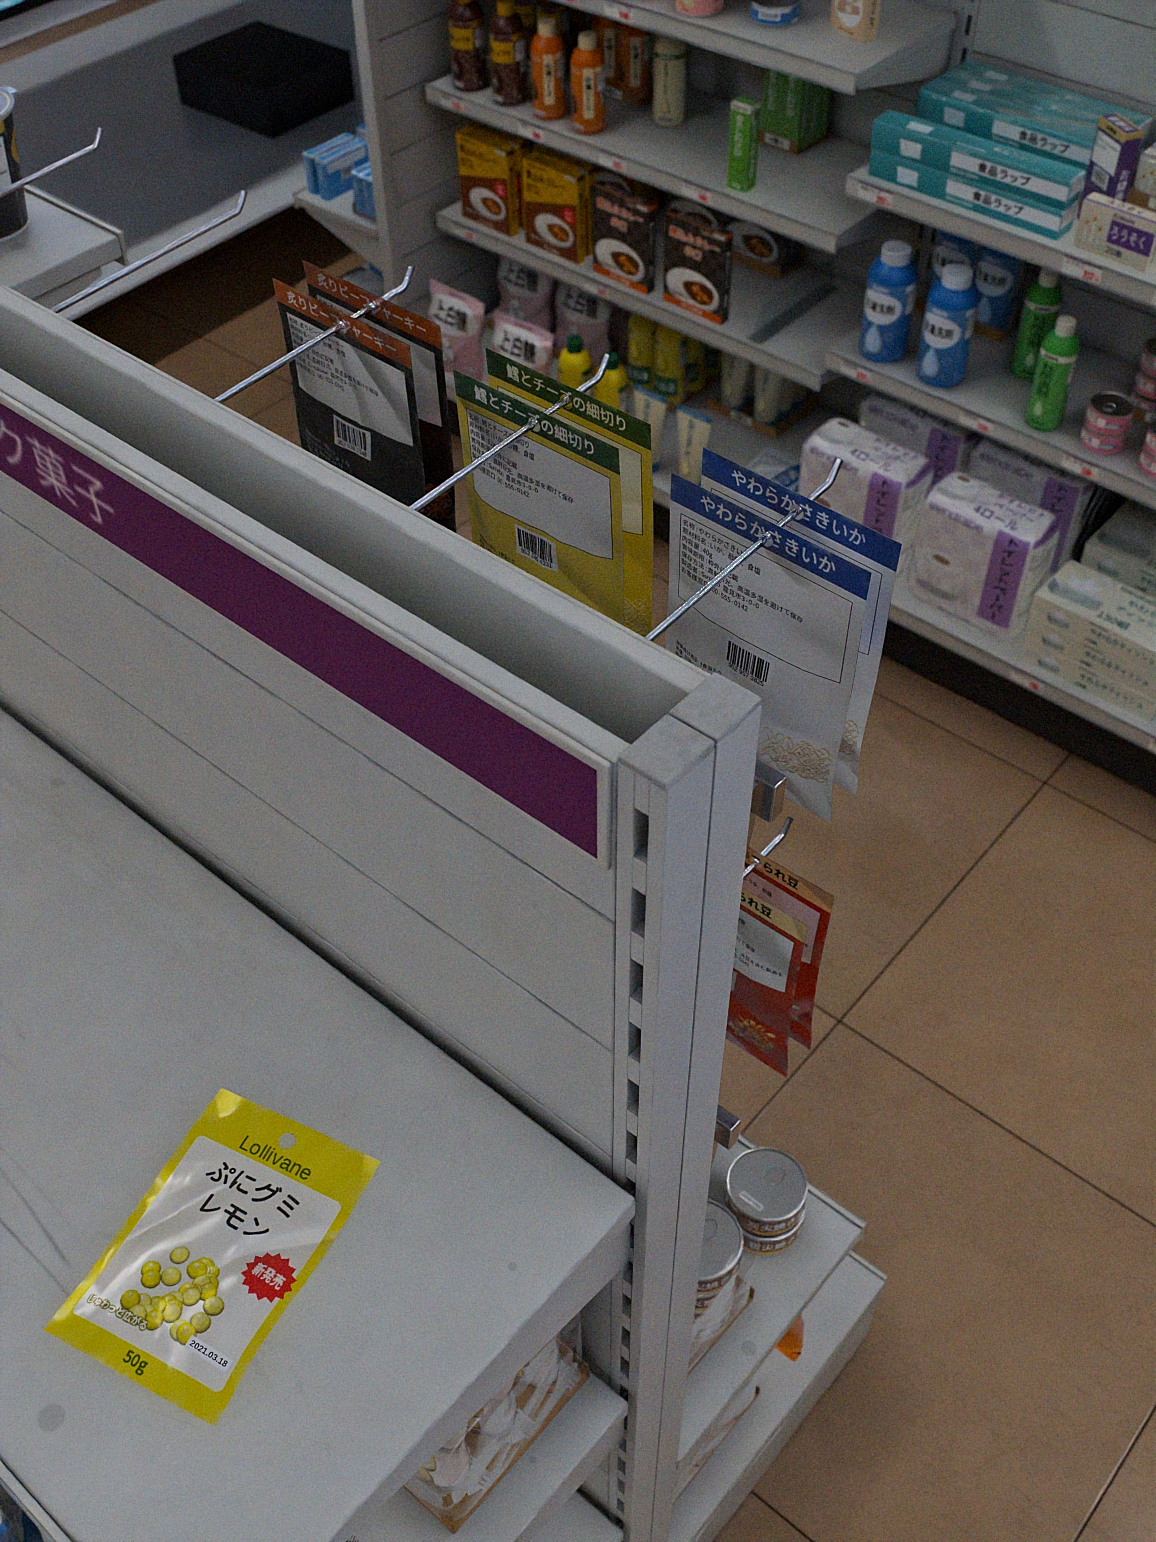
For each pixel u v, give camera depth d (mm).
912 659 2609
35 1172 816
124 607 817
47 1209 801
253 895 948
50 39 4604
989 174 2110
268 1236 778
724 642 871
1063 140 2134
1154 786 2408
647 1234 841
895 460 2427
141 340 3398
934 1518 1692
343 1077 854
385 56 2642
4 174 1282
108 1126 835
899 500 2419
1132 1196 1958
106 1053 866
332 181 2919
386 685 659
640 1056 713
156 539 730
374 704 677
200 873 955
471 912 745
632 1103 760
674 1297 963
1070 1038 2124
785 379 2828
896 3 2312
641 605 962
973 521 2341
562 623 636
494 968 768
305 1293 768
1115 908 2279
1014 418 2330
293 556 665
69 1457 714
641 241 2615
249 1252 769
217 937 921
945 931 2253
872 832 2387
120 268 3157
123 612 822
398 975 861
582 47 2473
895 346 2414
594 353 2996
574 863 647
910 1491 1712
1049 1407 1775
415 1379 738
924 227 2548
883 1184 1975
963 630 2484
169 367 3320
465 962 786
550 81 2556
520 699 602
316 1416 726
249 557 676
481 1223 793
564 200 2686
